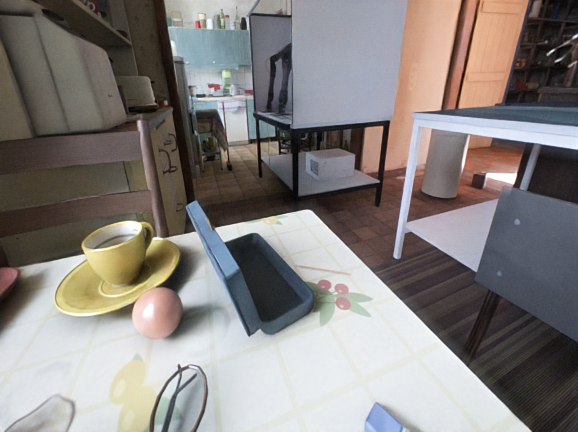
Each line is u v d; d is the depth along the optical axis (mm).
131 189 721
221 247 223
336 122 1924
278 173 2579
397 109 2828
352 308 270
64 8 1007
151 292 236
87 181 675
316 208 2374
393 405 186
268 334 242
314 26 1640
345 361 218
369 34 1783
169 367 218
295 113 1785
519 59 4236
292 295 285
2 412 191
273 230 425
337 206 2399
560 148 1777
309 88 1761
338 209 2339
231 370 214
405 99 2822
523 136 896
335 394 194
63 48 602
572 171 1734
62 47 601
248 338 241
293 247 377
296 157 1921
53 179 648
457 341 1095
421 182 2911
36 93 609
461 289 1369
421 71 2777
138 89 1567
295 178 1970
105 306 259
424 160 3227
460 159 2328
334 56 1748
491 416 178
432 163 2455
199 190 2919
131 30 1842
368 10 1726
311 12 1606
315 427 176
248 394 197
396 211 2262
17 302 294
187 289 304
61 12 1053
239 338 241
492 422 175
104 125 682
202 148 3759
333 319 258
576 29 4890
